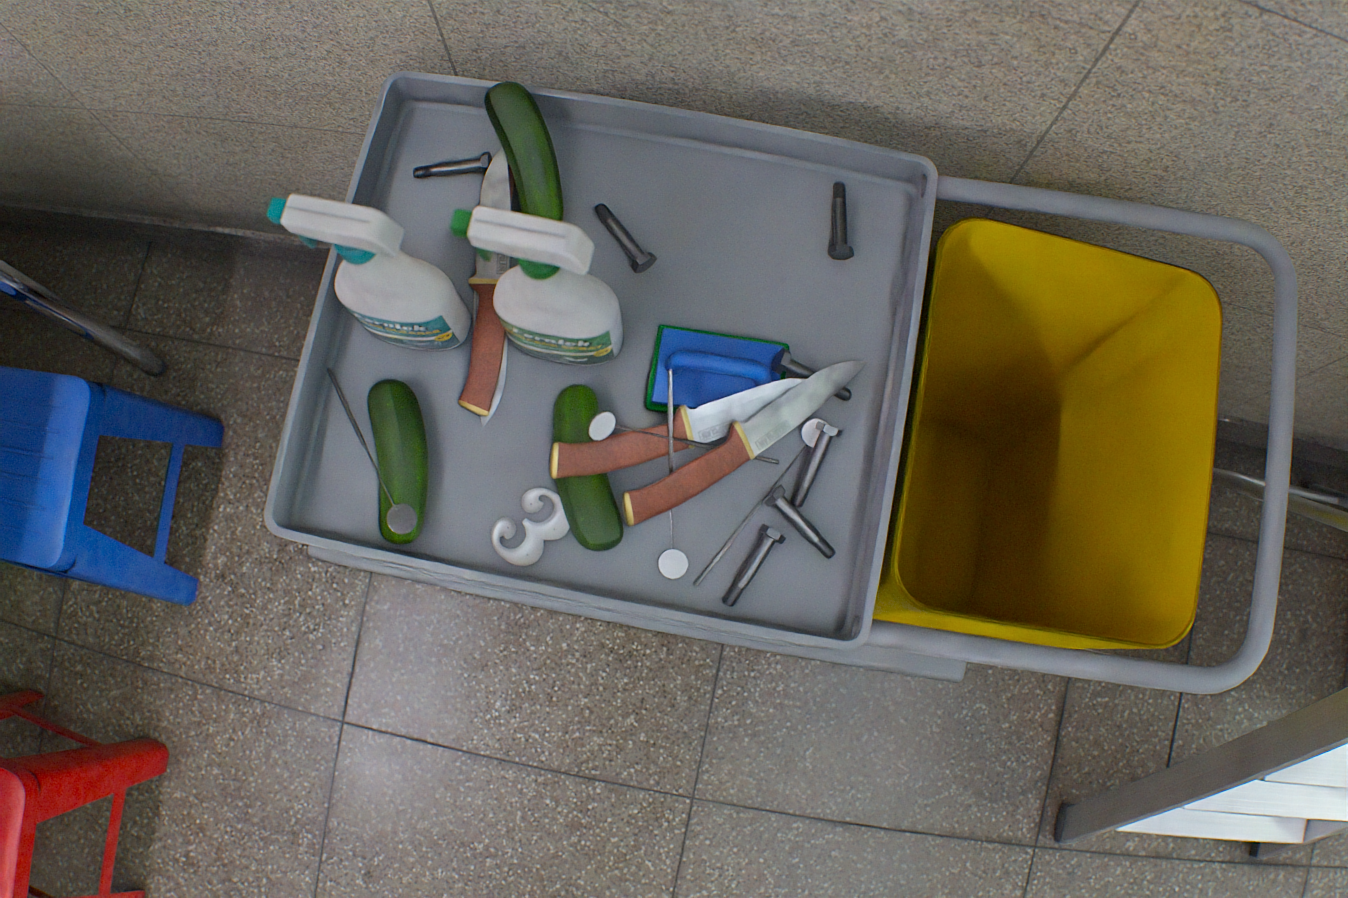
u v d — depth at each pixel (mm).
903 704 1795
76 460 1401
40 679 1779
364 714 1783
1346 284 1132
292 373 1877
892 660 1649
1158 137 946
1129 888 1741
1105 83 881
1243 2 706
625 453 948
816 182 1041
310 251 1826
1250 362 1479
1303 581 1833
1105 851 1753
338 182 1500
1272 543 861
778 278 1025
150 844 1734
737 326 1017
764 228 1033
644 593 976
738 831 1759
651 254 1011
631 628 1812
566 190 1037
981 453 1687
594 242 1029
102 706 1774
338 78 1160
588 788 1768
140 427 1569
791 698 1796
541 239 749
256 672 1791
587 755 1777
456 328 966
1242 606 1825
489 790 1765
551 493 988
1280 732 1173
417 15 997
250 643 1799
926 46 899
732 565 981
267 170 1489
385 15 1003
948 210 1232
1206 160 961
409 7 982
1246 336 1384
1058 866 1749
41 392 1411
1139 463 1138
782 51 961
